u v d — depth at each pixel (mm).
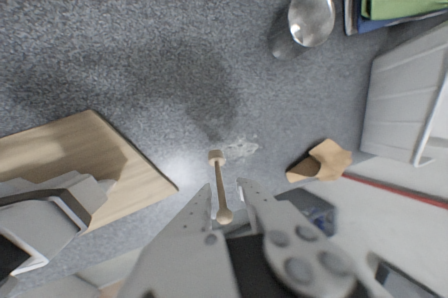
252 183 101
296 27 183
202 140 204
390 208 522
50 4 120
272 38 171
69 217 103
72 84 142
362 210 637
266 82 200
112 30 136
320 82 226
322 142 278
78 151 156
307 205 828
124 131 170
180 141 195
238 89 192
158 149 190
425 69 189
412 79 204
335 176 257
